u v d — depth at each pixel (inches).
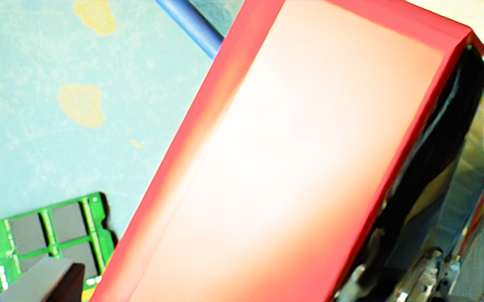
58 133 8.75
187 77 8.70
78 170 8.73
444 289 5.10
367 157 3.51
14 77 8.80
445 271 4.71
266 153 3.72
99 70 8.75
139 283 3.85
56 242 8.64
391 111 3.51
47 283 4.16
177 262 3.79
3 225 8.67
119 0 8.77
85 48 8.77
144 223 3.92
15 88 8.80
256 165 3.73
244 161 3.76
